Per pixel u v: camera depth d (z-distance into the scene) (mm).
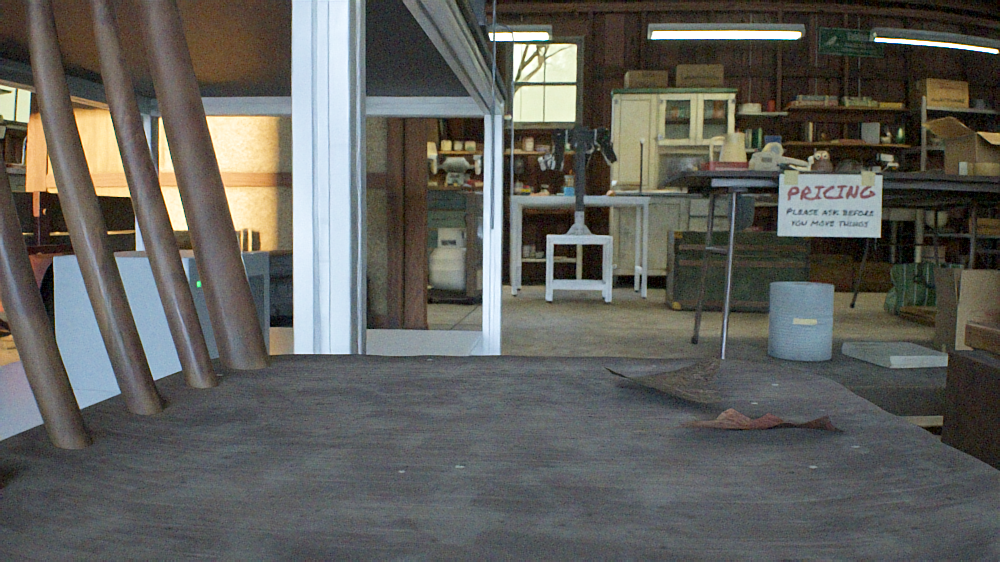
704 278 3298
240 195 3384
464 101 1979
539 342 3371
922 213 6075
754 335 3682
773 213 6773
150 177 394
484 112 1935
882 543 200
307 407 358
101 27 396
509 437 311
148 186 392
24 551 176
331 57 591
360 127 624
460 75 1466
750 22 6791
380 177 3307
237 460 275
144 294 1256
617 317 4345
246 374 425
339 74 591
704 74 6476
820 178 2624
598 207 7008
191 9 1179
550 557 196
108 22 398
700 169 3241
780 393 390
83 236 326
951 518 210
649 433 319
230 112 2027
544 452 290
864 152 6672
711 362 404
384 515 225
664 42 6865
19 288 266
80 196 327
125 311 332
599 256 7037
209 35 1352
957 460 260
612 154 5254
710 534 212
